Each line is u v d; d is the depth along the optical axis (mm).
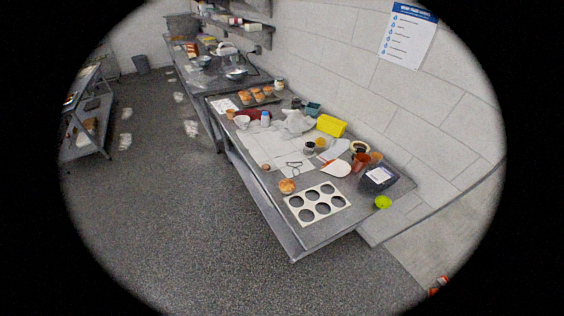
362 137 1143
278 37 1463
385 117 951
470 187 695
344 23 909
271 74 1817
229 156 1848
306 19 1120
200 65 1893
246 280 1267
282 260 1386
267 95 1530
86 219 1479
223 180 1922
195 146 2279
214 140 2010
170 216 1599
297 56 1364
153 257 1328
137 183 1833
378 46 817
